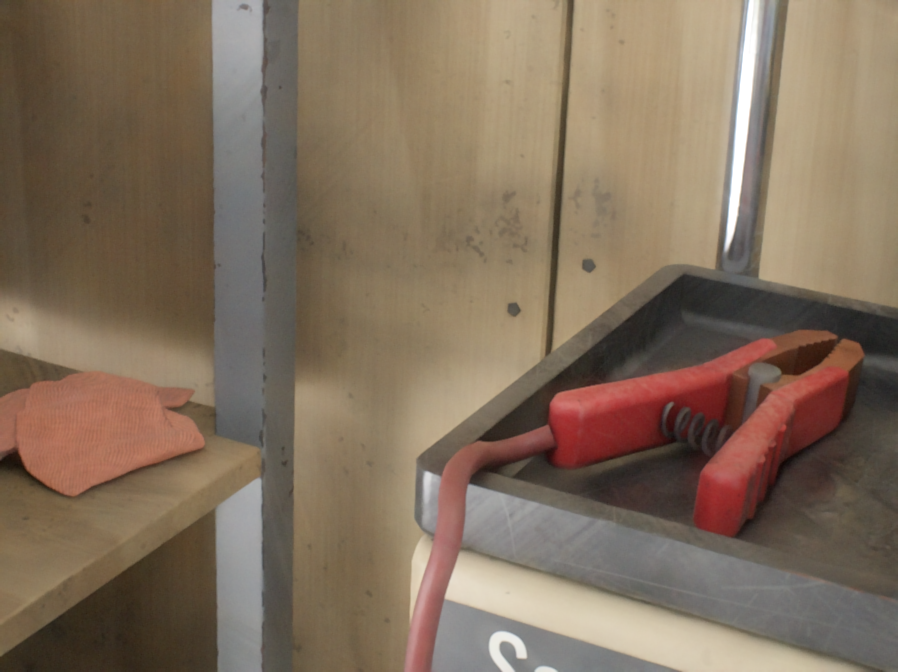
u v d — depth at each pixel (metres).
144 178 1.184
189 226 1.179
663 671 0.665
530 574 0.685
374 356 1.144
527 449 0.721
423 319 1.118
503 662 0.697
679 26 0.984
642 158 1.018
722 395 0.765
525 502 0.670
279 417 1.091
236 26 0.998
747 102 0.862
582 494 0.726
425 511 0.693
